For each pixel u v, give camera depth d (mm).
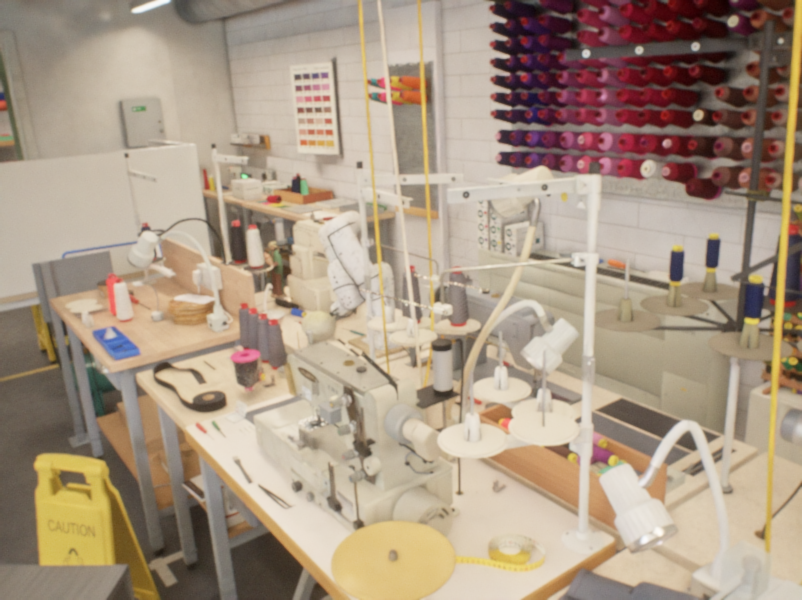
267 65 5422
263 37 5373
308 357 1570
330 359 1551
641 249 3005
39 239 3604
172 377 2305
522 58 3063
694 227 2780
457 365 2204
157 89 5690
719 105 2569
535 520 1443
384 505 1388
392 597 1113
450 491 1490
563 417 1303
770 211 2524
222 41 5910
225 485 1724
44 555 2137
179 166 3935
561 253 3290
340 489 1429
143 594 2318
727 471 1516
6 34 5001
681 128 2733
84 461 2062
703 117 2508
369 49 4290
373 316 2069
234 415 1976
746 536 1382
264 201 5122
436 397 1427
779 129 2416
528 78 3075
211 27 5832
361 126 4546
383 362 2341
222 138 6090
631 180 2946
